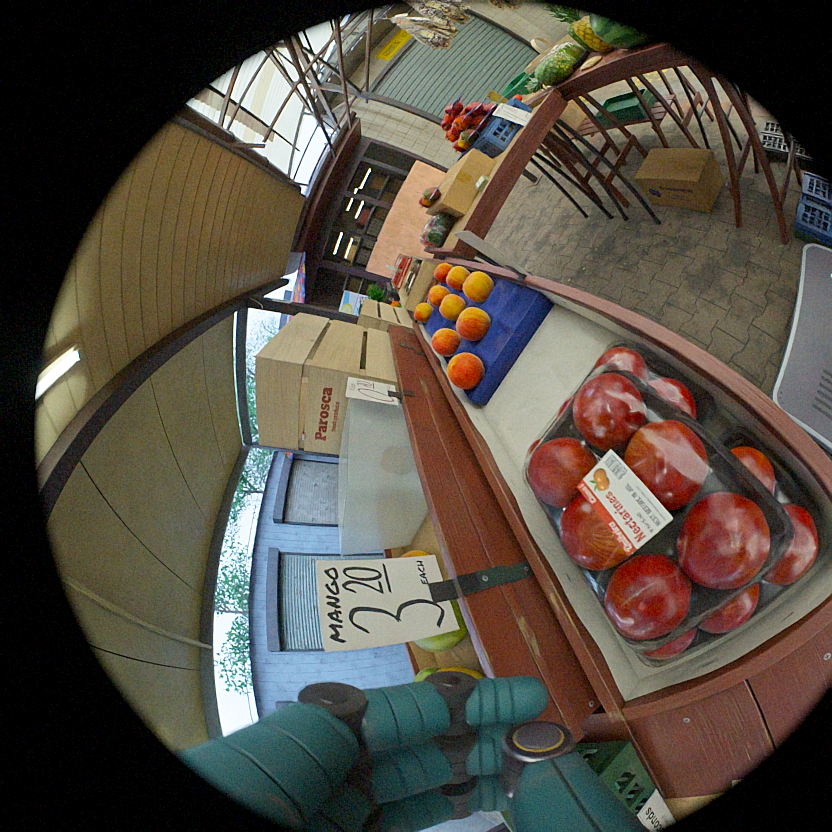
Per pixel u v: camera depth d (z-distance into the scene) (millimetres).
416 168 1863
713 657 93
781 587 70
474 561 253
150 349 456
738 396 120
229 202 581
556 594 217
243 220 824
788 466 96
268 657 1869
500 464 364
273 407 455
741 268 493
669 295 825
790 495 90
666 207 731
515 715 61
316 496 4542
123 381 299
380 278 3505
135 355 373
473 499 347
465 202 736
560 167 1411
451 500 313
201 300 779
